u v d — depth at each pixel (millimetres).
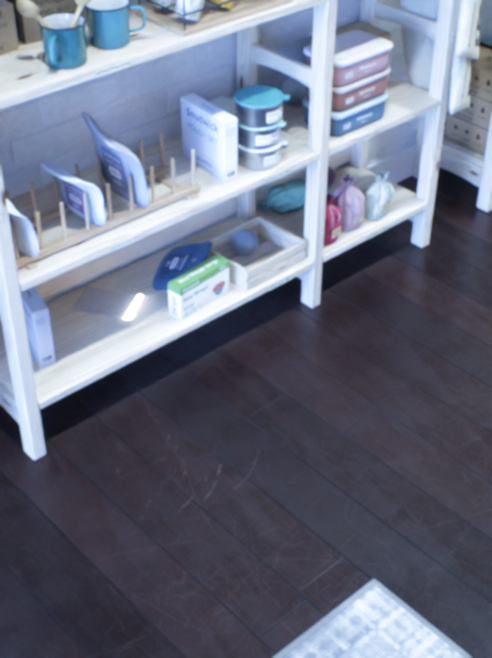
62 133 2288
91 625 1914
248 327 2644
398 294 2762
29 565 2026
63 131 2287
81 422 2356
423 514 2136
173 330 2385
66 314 2433
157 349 2570
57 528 2104
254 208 2761
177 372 2499
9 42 1932
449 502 2163
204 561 2036
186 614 1935
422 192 2849
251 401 2416
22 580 1997
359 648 1871
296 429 2340
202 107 2280
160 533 2093
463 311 2702
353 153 2994
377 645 1876
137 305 2463
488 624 1919
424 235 2917
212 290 2452
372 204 2745
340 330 2635
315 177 2480
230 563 2032
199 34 2016
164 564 2029
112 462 2254
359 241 2713
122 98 2360
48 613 1935
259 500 2166
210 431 2334
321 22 2253
